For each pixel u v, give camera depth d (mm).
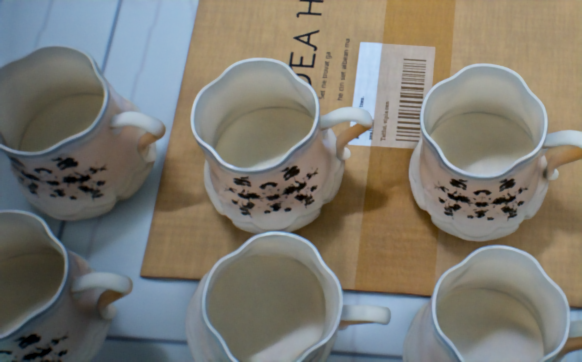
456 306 616
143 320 632
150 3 736
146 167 657
